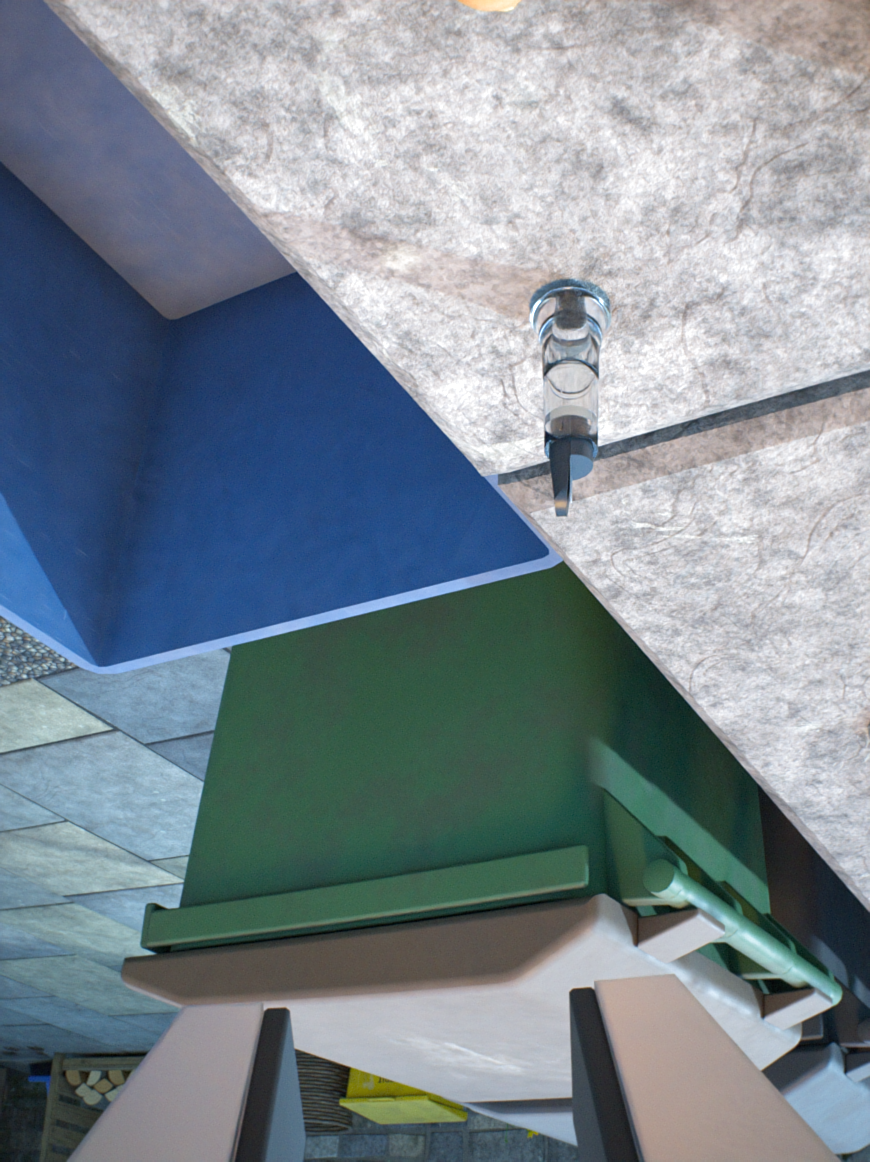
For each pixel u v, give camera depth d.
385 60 0.435
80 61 0.945
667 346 0.553
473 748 1.192
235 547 1.009
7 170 1.036
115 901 4.388
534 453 0.618
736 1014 1.247
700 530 0.661
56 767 3.435
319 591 0.945
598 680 1.193
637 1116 0.083
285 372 1.075
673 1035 0.094
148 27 0.426
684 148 0.461
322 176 0.481
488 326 0.548
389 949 1.119
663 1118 0.083
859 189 0.471
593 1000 0.101
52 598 0.995
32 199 1.057
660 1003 0.099
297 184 0.485
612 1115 0.086
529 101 0.447
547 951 1.040
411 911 1.131
